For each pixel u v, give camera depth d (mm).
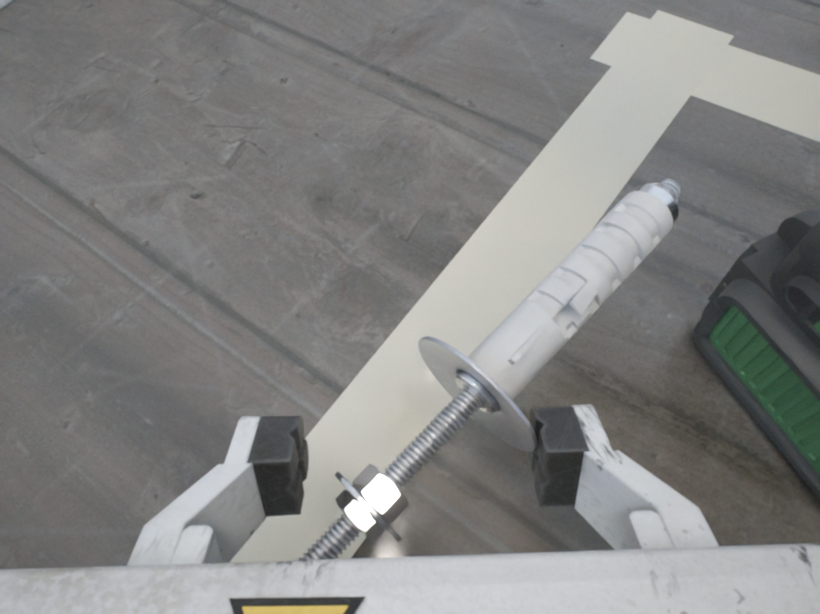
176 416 218
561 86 275
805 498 183
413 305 229
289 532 194
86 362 232
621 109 265
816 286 152
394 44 301
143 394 223
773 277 170
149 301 243
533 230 239
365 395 213
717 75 268
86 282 251
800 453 182
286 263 245
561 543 184
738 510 183
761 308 171
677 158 249
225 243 253
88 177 279
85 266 255
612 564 95
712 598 89
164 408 220
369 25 310
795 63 267
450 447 202
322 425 210
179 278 247
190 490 122
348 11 317
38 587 95
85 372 230
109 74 313
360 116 280
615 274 151
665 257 228
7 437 221
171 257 252
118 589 94
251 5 328
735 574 92
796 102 256
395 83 288
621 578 92
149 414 219
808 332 163
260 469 130
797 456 182
